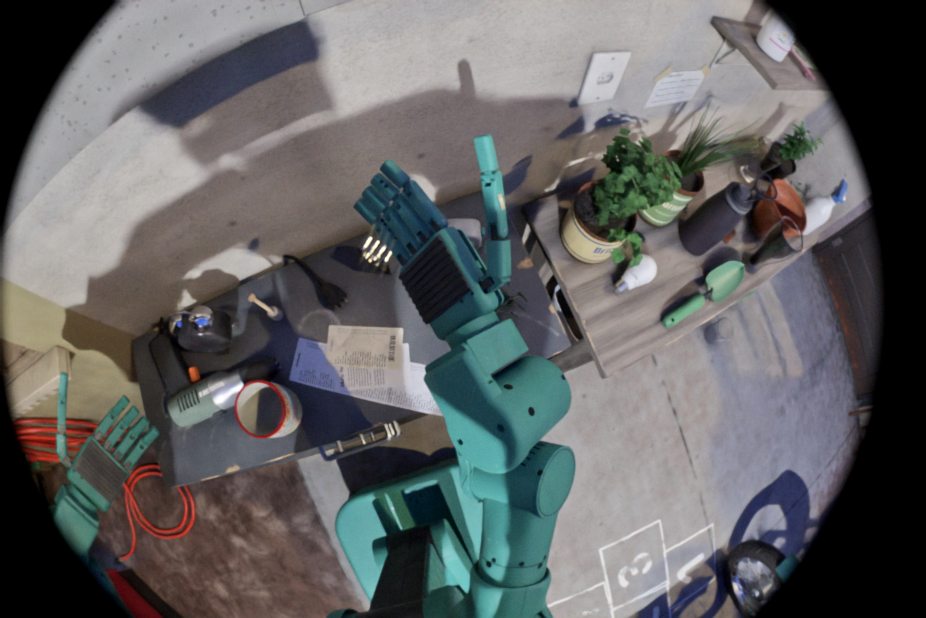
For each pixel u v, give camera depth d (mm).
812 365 1472
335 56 353
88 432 994
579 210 723
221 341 584
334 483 1439
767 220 747
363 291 678
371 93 427
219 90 322
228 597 1266
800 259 1642
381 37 351
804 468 1317
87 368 689
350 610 519
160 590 1239
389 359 644
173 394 586
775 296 1588
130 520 1335
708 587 1202
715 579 1211
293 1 226
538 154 703
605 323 774
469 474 384
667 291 788
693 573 1241
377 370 640
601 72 502
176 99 299
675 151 697
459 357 324
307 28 303
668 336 762
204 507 1396
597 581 1283
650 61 507
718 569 1227
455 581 1037
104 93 198
